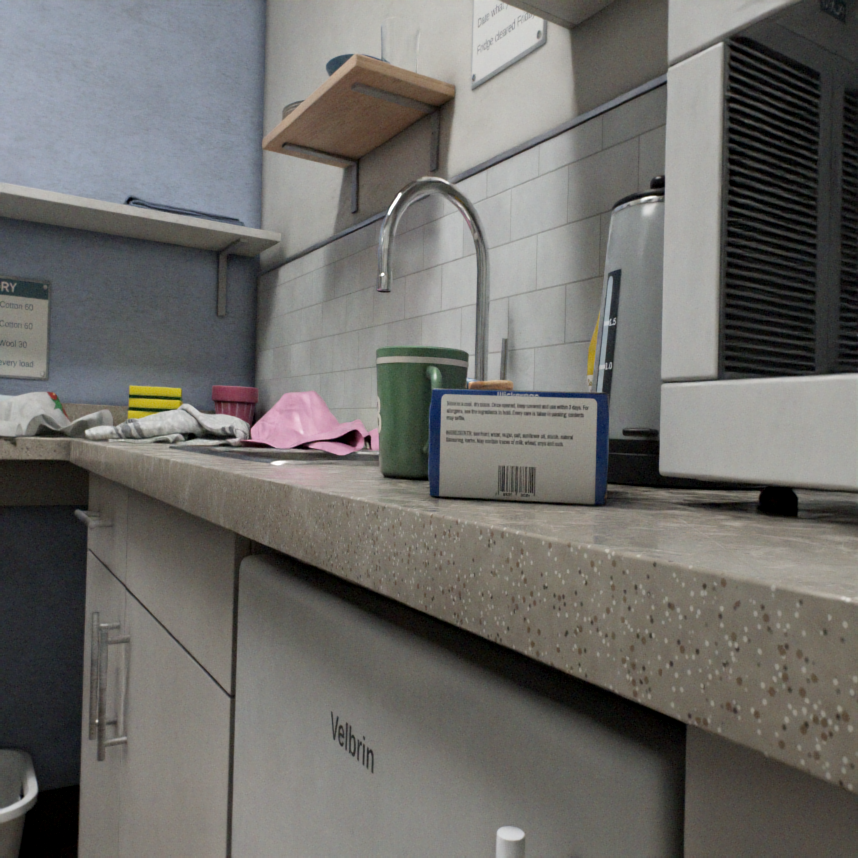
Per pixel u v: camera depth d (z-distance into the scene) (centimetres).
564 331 122.1
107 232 226.8
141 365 233.5
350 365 189.6
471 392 47.0
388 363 65.7
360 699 52.6
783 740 21.6
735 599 23.1
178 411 159.8
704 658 24.0
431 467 47.3
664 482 67.7
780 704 21.7
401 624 50.9
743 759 27.2
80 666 224.6
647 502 50.4
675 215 49.5
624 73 113.4
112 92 229.1
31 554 217.9
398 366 65.1
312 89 217.6
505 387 51.3
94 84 226.5
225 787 78.6
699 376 47.5
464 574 35.5
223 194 246.6
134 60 232.4
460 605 35.7
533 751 36.8
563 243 122.9
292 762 62.8
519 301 132.3
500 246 137.5
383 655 49.9
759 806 26.6
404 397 65.0
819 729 20.7
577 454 45.8
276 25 245.0
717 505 50.2
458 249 149.2
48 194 196.6
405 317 166.5
